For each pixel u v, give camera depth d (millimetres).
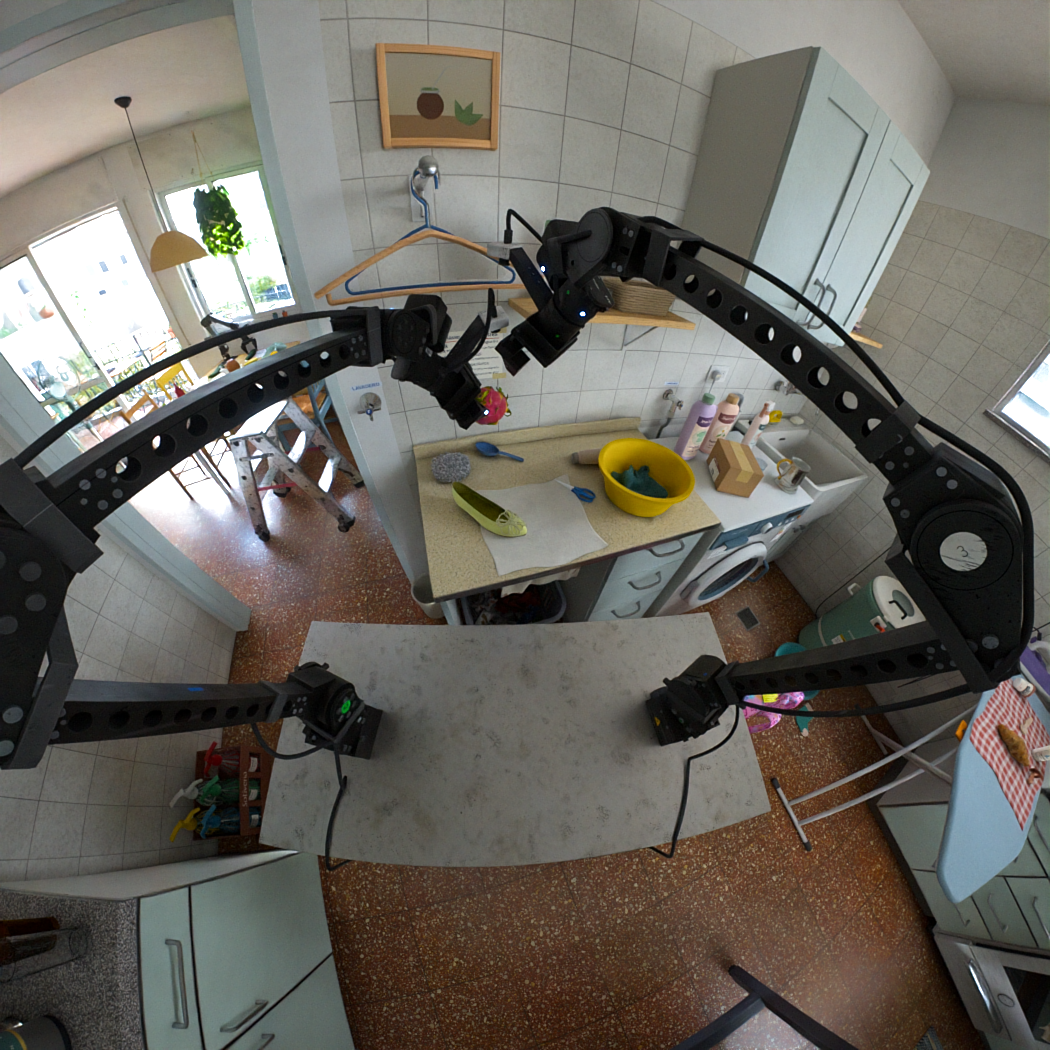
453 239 427
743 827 985
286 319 191
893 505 152
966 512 110
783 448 1538
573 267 291
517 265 348
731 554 1218
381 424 905
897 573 152
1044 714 464
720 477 1052
